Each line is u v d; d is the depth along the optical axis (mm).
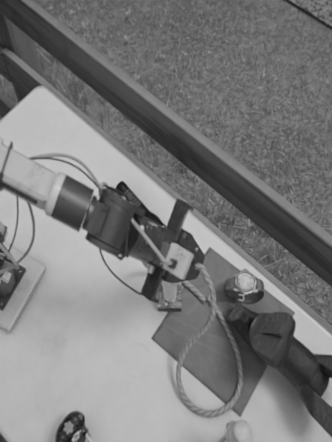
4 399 994
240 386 985
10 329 1048
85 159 1248
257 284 1023
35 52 1765
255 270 1107
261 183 1103
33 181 726
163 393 994
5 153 726
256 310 1065
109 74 1271
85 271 1114
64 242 1147
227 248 1132
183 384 1001
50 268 1118
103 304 1078
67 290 1094
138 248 777
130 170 1231
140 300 1081
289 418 969
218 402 984
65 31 1325
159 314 1066
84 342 1042
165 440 955
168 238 822
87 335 1049
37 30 1416
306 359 910
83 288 1096
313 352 1025
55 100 1335
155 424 968
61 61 1421
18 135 1285
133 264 1119
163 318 1062
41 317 1068
